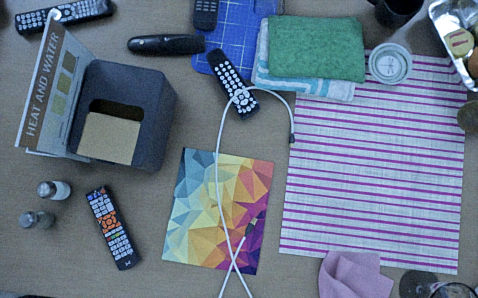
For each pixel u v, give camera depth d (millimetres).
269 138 944
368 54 967
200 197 925
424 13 981
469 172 931
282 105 954
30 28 958
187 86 961
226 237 913
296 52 919
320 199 923
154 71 812
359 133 942
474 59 941
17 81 965
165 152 941
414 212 919
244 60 965
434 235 912
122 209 925
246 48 969
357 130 943
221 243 911
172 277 905
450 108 949
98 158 788
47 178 935
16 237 918
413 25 977
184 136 945
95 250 913
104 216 907
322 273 880
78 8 961
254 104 931
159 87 808
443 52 963
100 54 972
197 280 904
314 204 922
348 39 926
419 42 971
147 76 809
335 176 930
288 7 985
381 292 892
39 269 909
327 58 914
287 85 916
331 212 920
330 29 933
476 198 923
